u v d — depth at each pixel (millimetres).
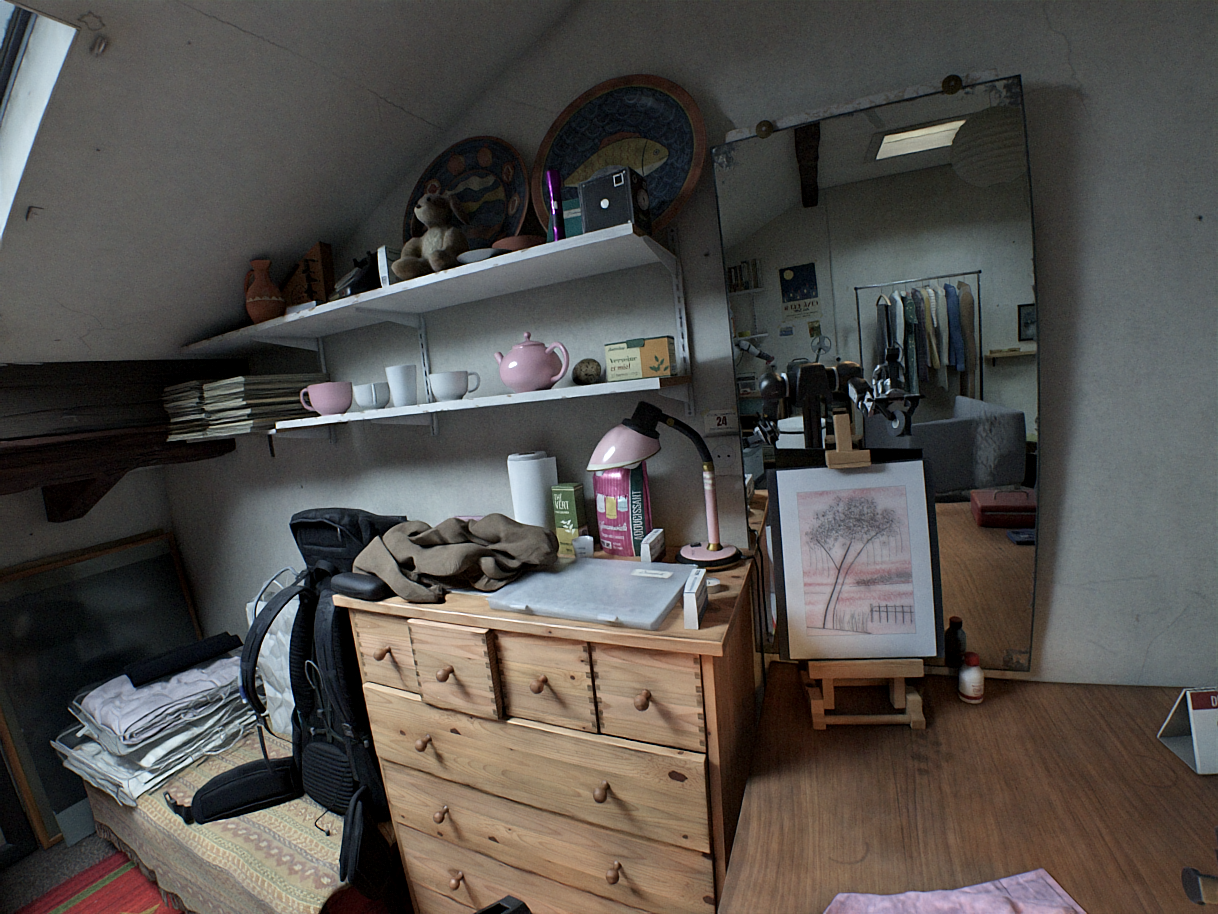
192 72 816
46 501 1710
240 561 1930
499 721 901
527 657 866
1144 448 776
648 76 1019
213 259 1245
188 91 842
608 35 1067
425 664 947
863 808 676
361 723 1194
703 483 1115
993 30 784
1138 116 716
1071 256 788
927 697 890
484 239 1208
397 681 1021
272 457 1748
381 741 1055
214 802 1188
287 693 1535
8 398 1143
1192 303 721
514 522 1075
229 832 1138
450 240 1039
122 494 1969
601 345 1173
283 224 1270
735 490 1088
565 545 1169
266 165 1081
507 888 980
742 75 968
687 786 758
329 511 1221
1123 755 665
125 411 1389
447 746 969
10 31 732
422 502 1469
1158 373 755
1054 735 737
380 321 1413
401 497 1502
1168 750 652
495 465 1342
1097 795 611
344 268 1483
